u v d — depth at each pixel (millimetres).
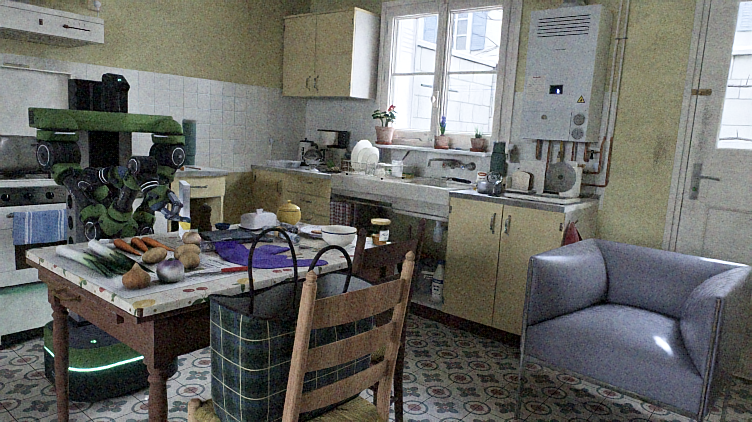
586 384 2636
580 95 2985
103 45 3332
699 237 2876
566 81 3028
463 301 3180
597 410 2385
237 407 1227
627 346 1967
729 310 1799
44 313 2740
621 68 3037
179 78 3758
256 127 4340
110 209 1862
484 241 3060
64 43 2986
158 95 3656
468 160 3738
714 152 2803
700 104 2826
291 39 4342
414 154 4028
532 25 3129
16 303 2633
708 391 1768
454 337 3148
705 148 2827
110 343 2181
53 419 2066
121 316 1320
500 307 3027
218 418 1334
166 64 3669
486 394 2473
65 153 2022
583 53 2957
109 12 3333
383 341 1305
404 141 4065
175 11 3667
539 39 3109
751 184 2712
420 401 2372
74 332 2270
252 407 1201
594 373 2018
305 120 4746
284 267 1661
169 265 1419
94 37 2848
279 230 1443
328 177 3790
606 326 2081
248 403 1201
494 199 2976
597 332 2060
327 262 1743
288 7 4422
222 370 1256
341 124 4481
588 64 2945
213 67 3955
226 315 1216
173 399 2266
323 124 4616
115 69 3409
